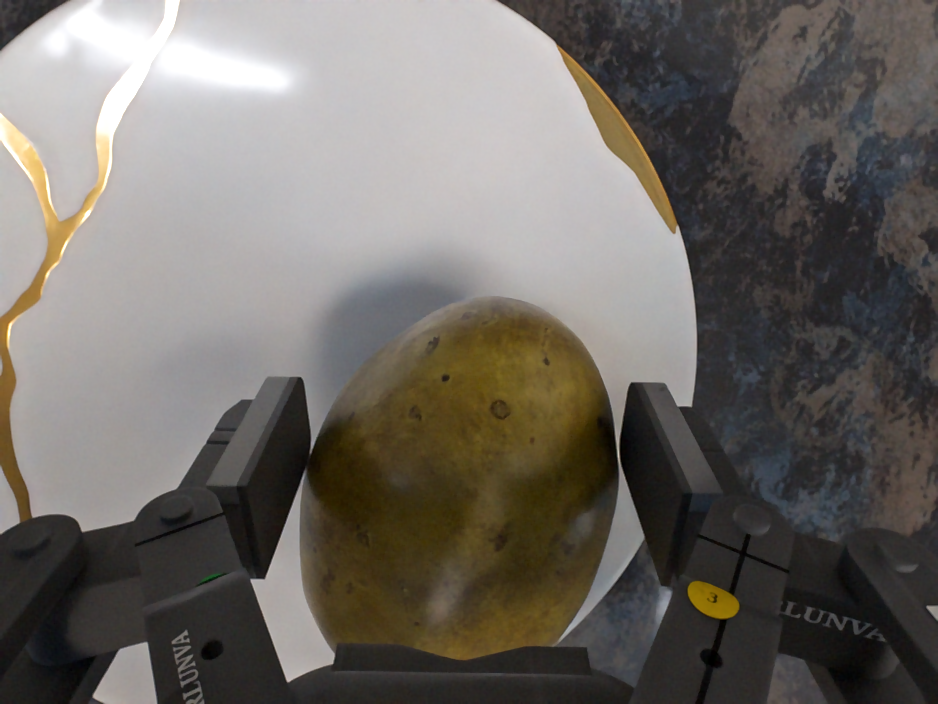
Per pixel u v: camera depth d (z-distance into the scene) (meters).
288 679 0.167
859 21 0.208
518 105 0.171
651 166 0.172
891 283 0.216
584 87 0.168
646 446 0.119
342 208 0.175
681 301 0.176
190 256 0.168
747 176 0.204
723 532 0.090
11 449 0.155
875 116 0.211
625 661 0.206
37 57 0.145
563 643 0.201
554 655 0.074
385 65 0.167
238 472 0.102
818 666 0.094
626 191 0.174
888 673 0.090
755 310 0.207
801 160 0.207
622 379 0.182
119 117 0.156
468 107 0.172
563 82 0.168
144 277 0.166
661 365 0.179
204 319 0.170
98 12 0.147
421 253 0.180
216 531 0.089
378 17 0.162
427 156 0.176
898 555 0.085
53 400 0.160
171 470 0.170
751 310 0.207
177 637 0.068
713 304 0.204
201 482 0.105
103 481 0.164
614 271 0.180
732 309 0.206
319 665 0.170
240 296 0.172
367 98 0.169
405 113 0.172
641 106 0.196
